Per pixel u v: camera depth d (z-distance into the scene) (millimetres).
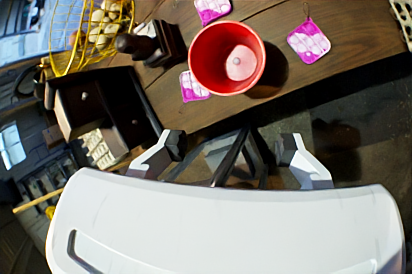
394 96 482
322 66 202
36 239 1648
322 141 884
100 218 56
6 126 1651
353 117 719
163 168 106
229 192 62
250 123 1034
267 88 263
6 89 1173
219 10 224
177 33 283
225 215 54
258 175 1039
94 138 585
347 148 808
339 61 182
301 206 51
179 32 280
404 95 418
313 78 219
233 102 302
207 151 1133
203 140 1203
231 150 700
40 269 1000
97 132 535
